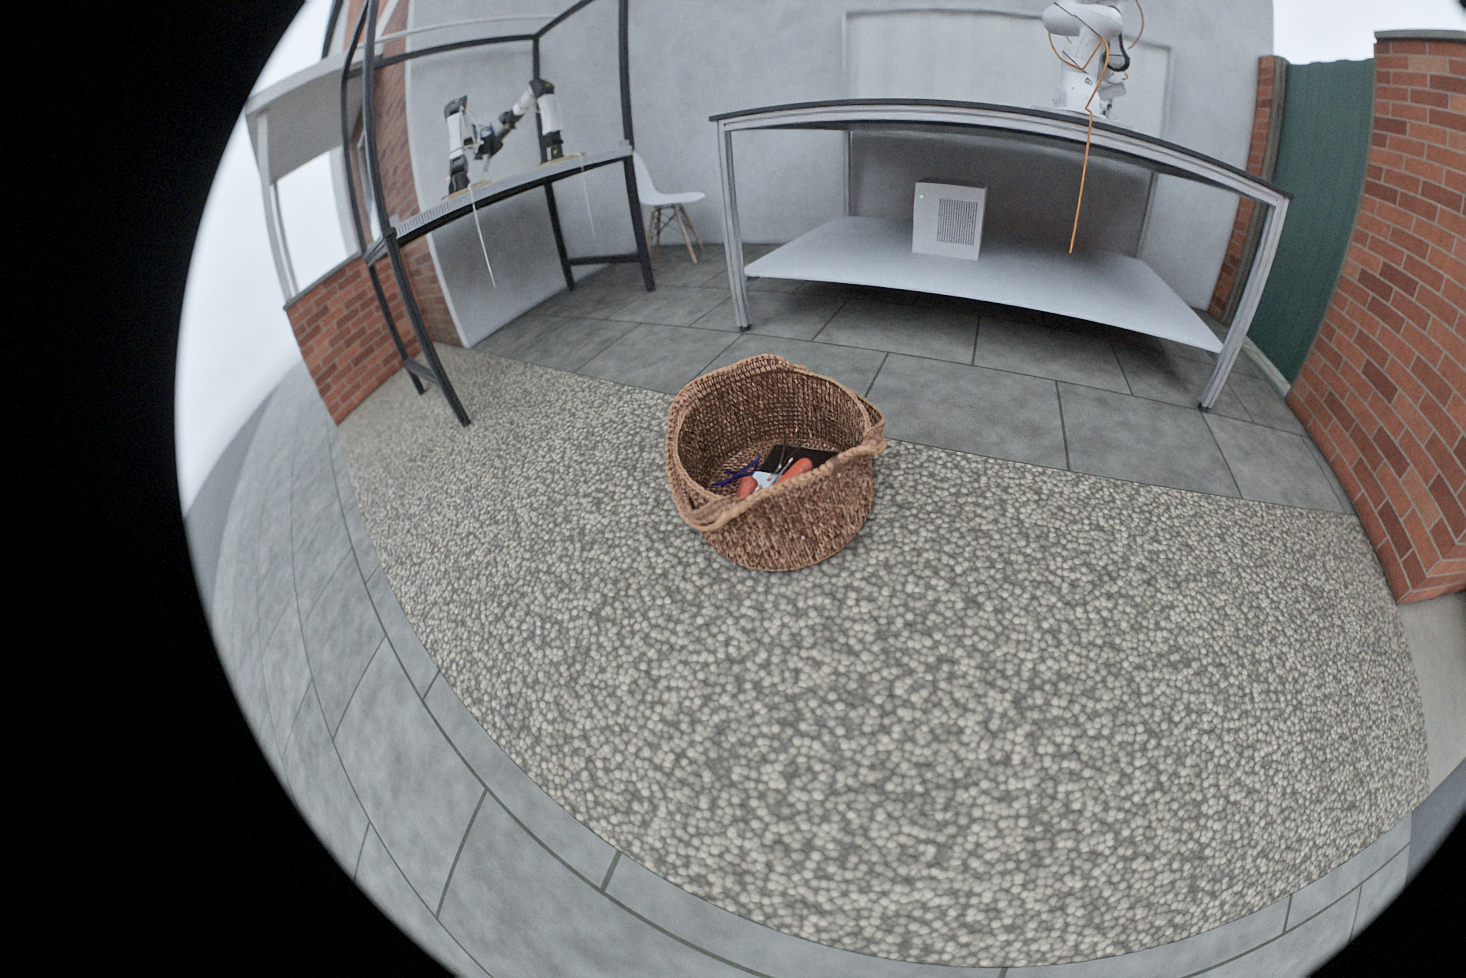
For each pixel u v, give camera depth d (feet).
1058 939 0.595
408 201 3.289
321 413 3.264
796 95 6.596
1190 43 3.825
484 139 3.137
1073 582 2.370
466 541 2.193
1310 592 1.905
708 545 2.566
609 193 7.723
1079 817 1.179
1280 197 2.278
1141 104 4.964
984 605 2.279
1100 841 1.034
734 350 4.719
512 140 4.578
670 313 5.699
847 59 5.871
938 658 2.012
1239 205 5.309
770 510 2.060
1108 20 2.074
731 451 3.230
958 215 4.970
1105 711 1.650
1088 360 4.738
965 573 2.469
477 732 1.081
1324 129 2.527
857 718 1.727
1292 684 1.386
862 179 7.490
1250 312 3.078
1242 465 3.185
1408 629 1.123
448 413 3.580
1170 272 6.758
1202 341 3.705
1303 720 1.135
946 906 0.868
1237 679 1.580
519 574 2.106
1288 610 1.853
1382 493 2.031
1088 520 2.781
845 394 2.892
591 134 6.464
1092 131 2.710
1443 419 1.194
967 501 2.958
